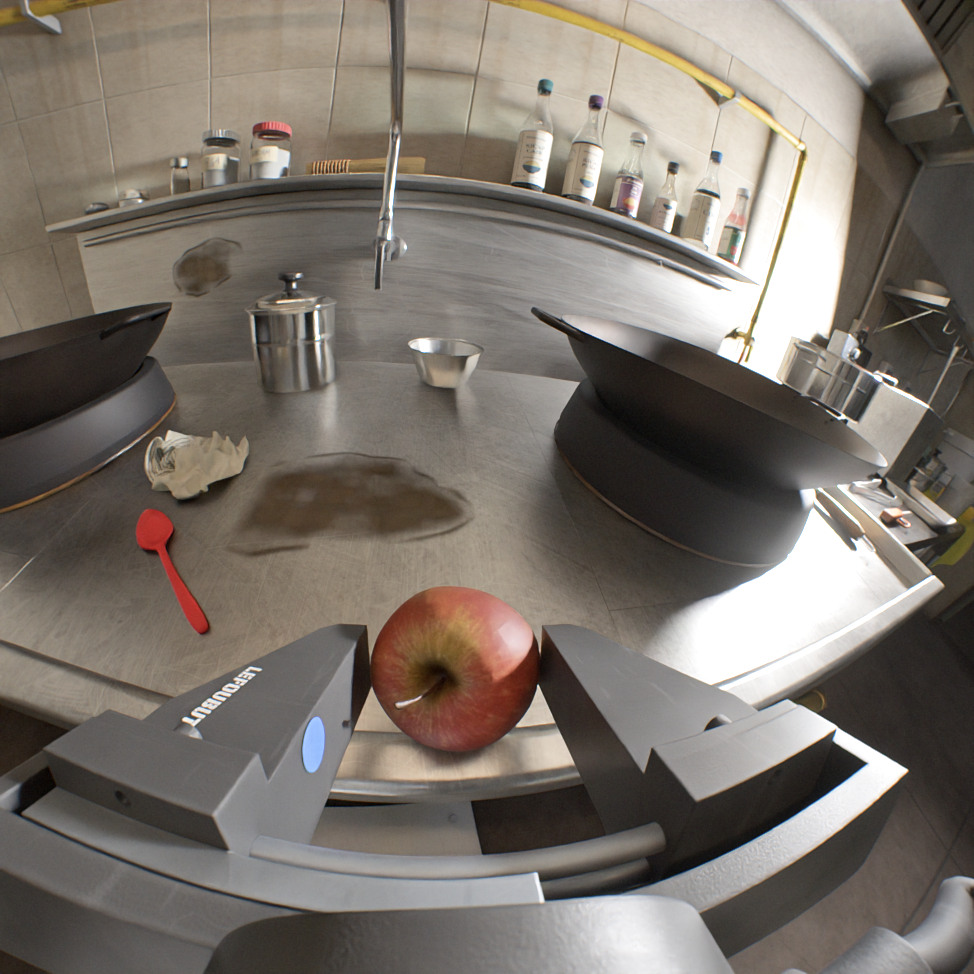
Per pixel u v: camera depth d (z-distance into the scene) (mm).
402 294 640
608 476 328
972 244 494
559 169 534
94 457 230
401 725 86
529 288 662
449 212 544
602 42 335
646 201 579
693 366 525
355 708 82
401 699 87
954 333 587
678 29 299
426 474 332
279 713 51
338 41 298
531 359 768
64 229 298
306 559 222
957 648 928
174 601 164
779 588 261
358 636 94
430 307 666
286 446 336
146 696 91
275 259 540
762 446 204
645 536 303
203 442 303
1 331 403
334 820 495
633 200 511
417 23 298
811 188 501
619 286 669
